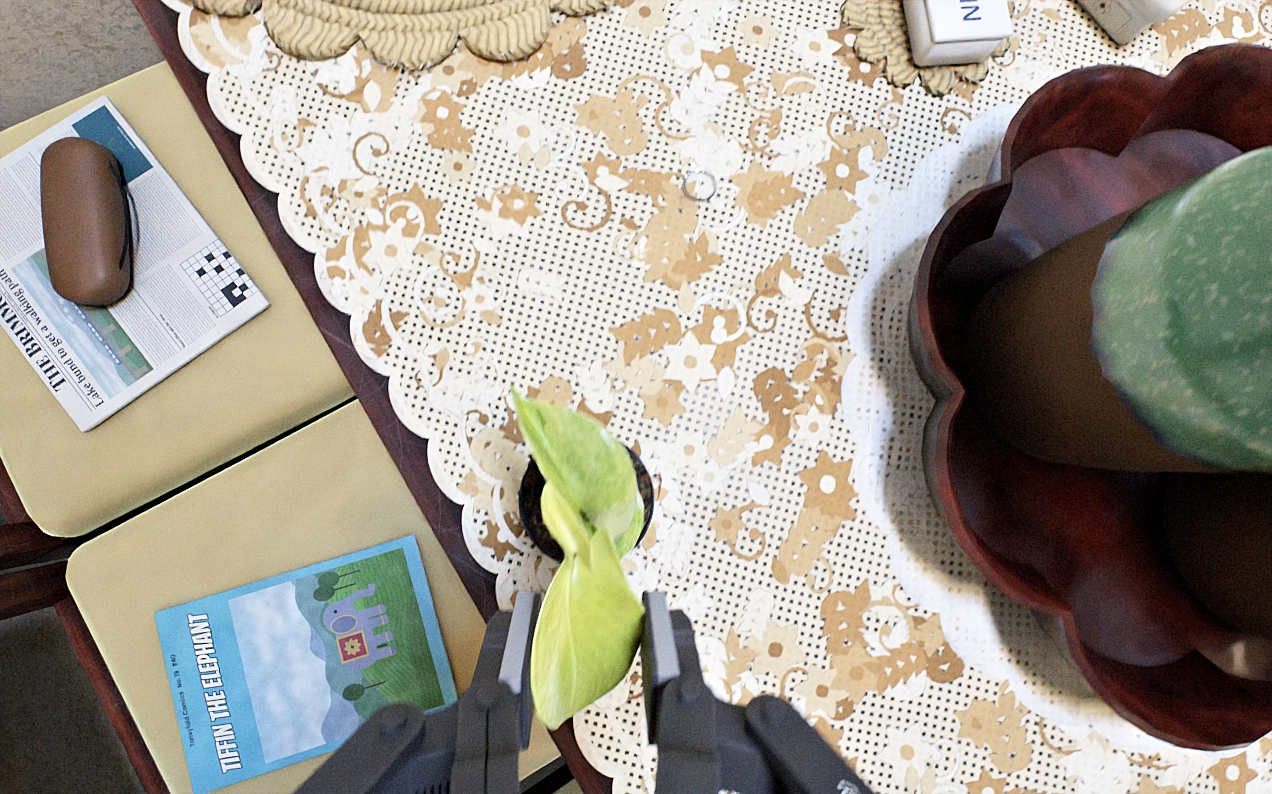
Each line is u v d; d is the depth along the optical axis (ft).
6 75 2.046
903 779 1.019
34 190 1.869
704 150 1.132
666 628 0.525
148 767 1.899
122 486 1.872
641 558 1.035
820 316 1.110
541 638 0.499
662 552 1.038
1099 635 1.042
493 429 1.043
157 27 1.093
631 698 1.005
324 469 1.861
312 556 1.815
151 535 1.834
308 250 1.062
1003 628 1.058
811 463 1.074
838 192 1.140
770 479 1.066
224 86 1.085
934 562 1.064
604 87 1.134
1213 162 1.168
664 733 0.413
